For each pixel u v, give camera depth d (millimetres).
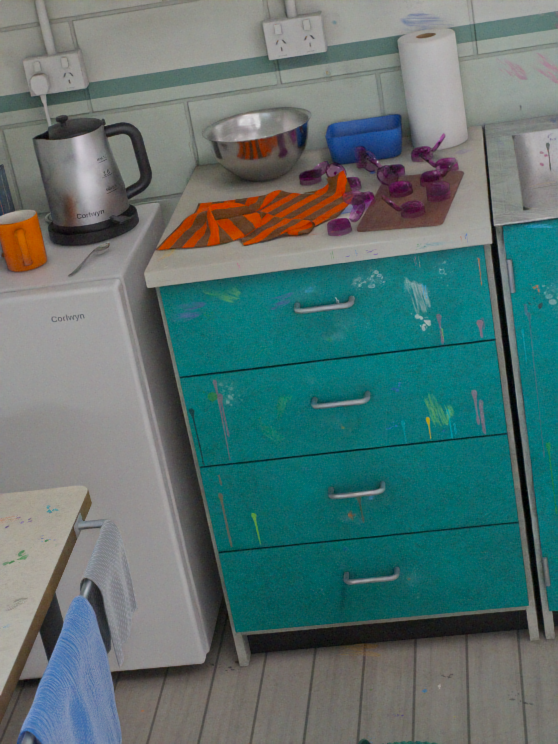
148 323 2843
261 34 3050
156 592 2912
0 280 2781
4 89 3150
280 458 2779
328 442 2751
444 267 2587
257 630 2940
